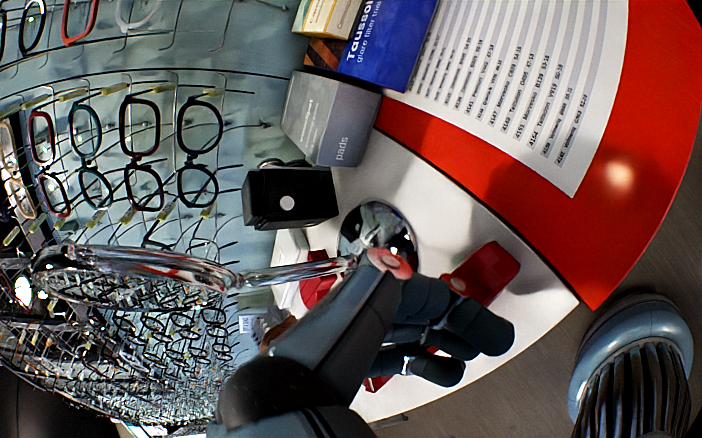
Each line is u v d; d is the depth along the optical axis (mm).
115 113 220
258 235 504
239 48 260
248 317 580
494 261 112
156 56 208
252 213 283
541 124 111
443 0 149
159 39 194
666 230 185
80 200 249
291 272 217
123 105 146
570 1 54
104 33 138
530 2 83
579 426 165
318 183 335
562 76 88
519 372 633
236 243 489
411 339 96
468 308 61
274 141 386
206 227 427
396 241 225
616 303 321
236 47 257
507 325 54
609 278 74
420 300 61
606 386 168
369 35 182
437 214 200
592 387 222
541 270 120
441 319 66
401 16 152
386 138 248
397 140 246
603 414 117
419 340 98
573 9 56
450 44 160
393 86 199
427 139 202
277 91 331
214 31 227
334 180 346
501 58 124
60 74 125
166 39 200
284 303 528
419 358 94
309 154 268
